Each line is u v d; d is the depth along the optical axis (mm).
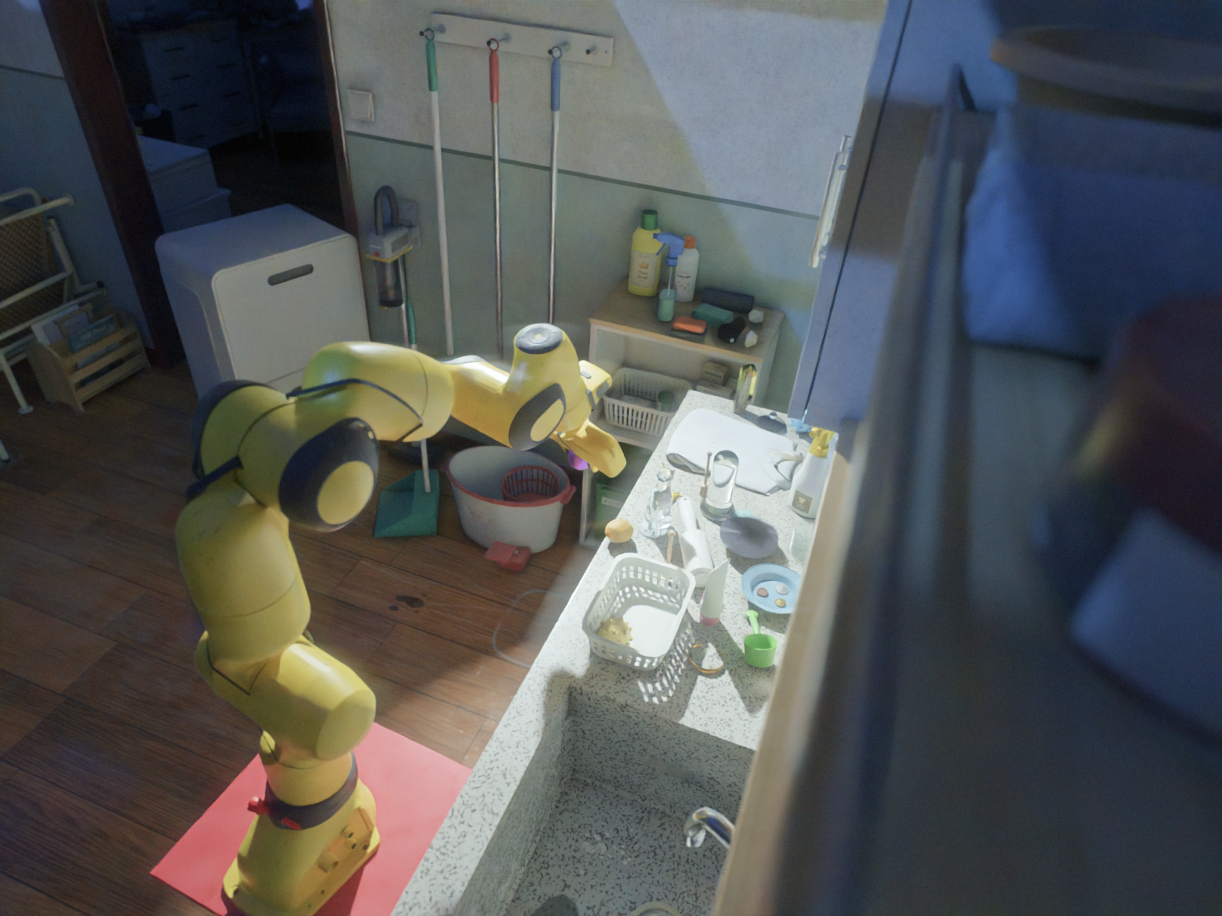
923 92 684
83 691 2235
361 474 792
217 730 2164
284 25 6054
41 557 2624
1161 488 177
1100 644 199
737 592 1455
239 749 2124
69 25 2764
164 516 2812
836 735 183
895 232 757
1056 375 322
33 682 2249
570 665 1302
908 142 710
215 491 805
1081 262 296
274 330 2646
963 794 173
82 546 2673
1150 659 188
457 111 2390
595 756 1361
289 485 758
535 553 2781
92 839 1917
